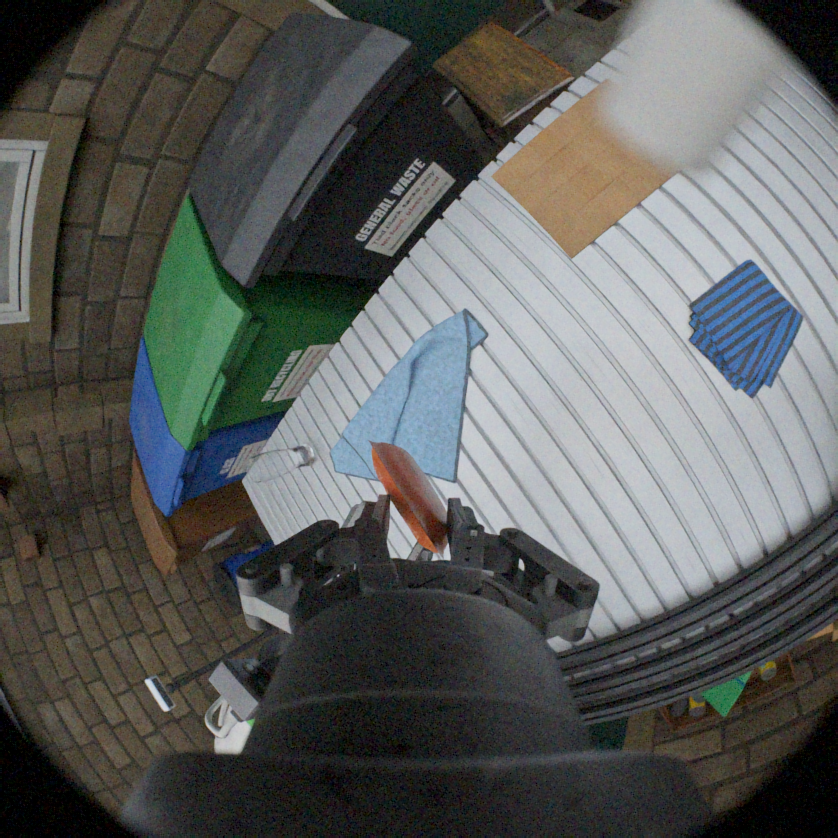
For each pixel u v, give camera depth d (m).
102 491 1.875
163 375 0.977
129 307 1.255
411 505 0.188
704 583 0.408
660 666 0.414
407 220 0.900
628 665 0.473
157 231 1.074
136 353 1.494
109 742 0.920
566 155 0.444
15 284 0.712
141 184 0.863
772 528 0.342
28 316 0.850
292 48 0.504
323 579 0.140
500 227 0.531
